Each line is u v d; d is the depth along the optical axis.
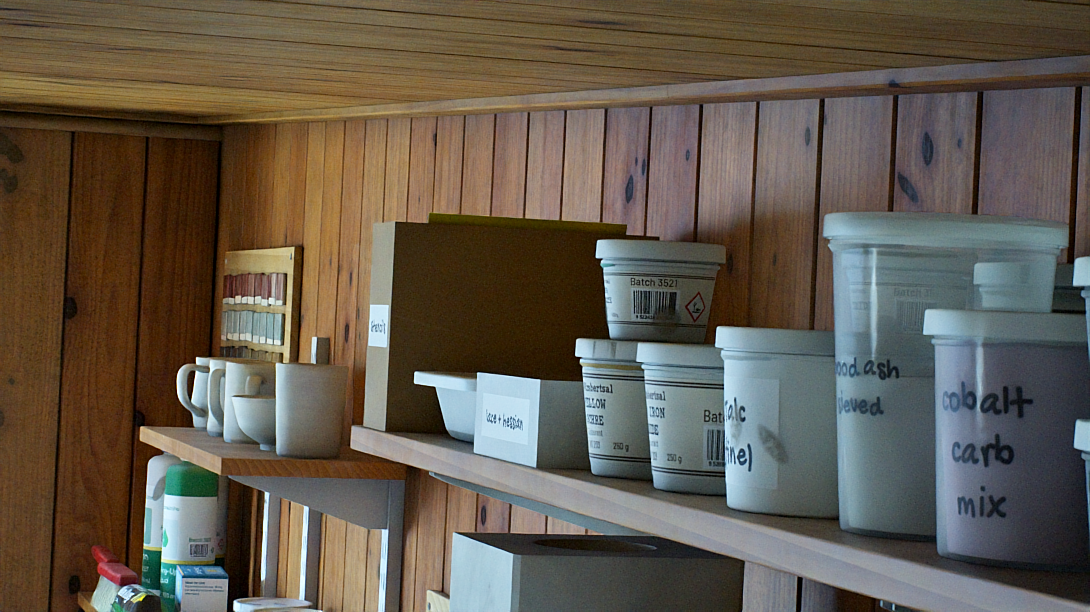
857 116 1.578
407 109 2.540
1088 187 1.293
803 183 1.656
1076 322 0.919
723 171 1.799
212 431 2.933
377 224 1.843
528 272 1.819
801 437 1.136
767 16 1.091
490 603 1.561
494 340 1.812
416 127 2.692
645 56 1.450
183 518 3.417
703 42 1.291
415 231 1.795
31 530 3.825
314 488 2.642
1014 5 0.957
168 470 3.439
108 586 3.496
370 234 2.879
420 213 2.657
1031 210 1.352
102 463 3.855
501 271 1.813
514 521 2.265
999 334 0.928
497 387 1.514
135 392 3.873
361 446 1.836
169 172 3.882
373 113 2.692
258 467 2.541
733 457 1.163
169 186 3.882
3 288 3.811
